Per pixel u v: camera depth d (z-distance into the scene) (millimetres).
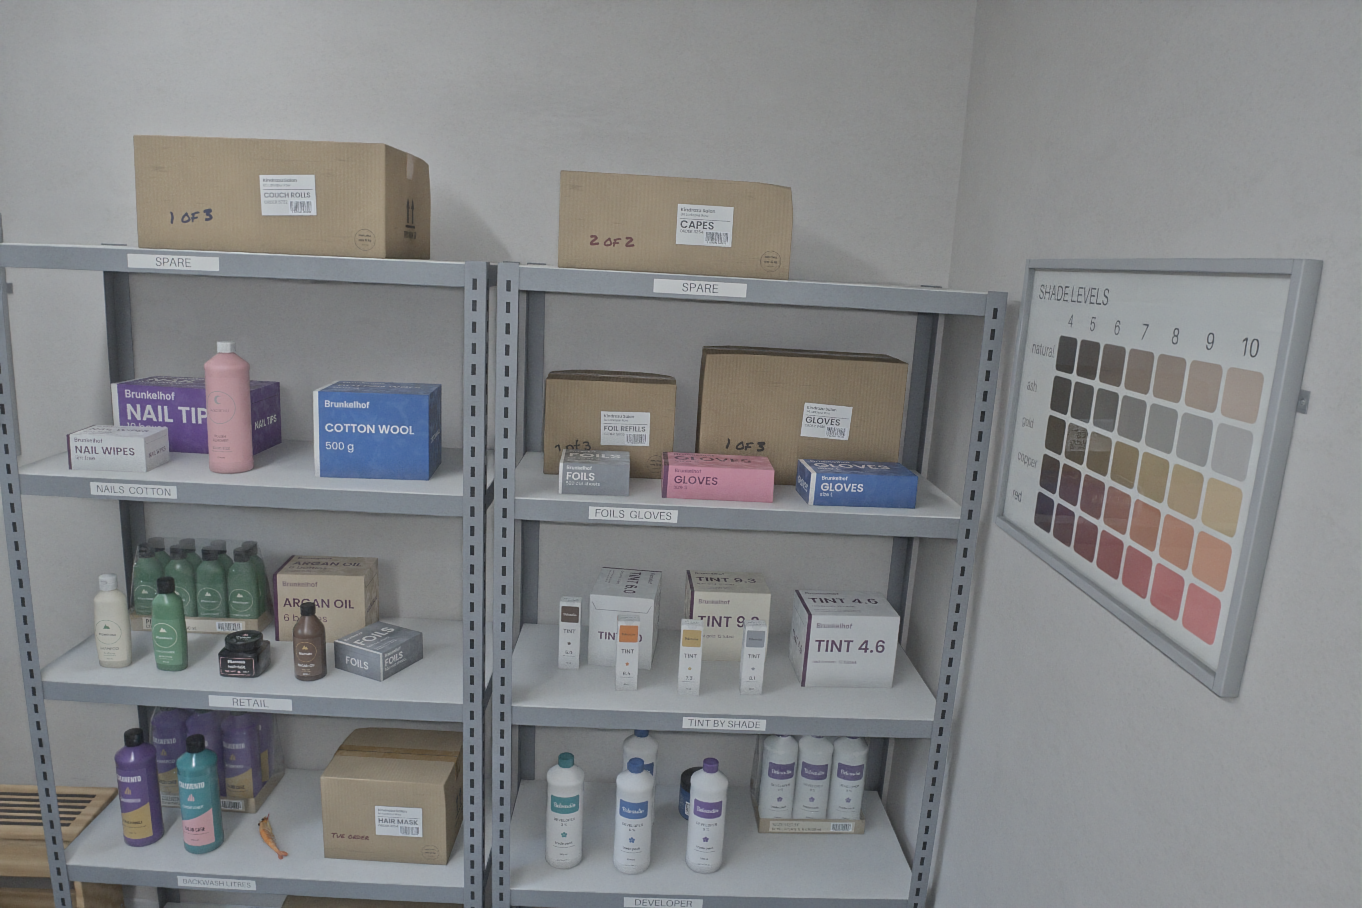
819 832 2093
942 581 1985
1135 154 1249
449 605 2168
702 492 1730
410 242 1740
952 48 1932
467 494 1666
